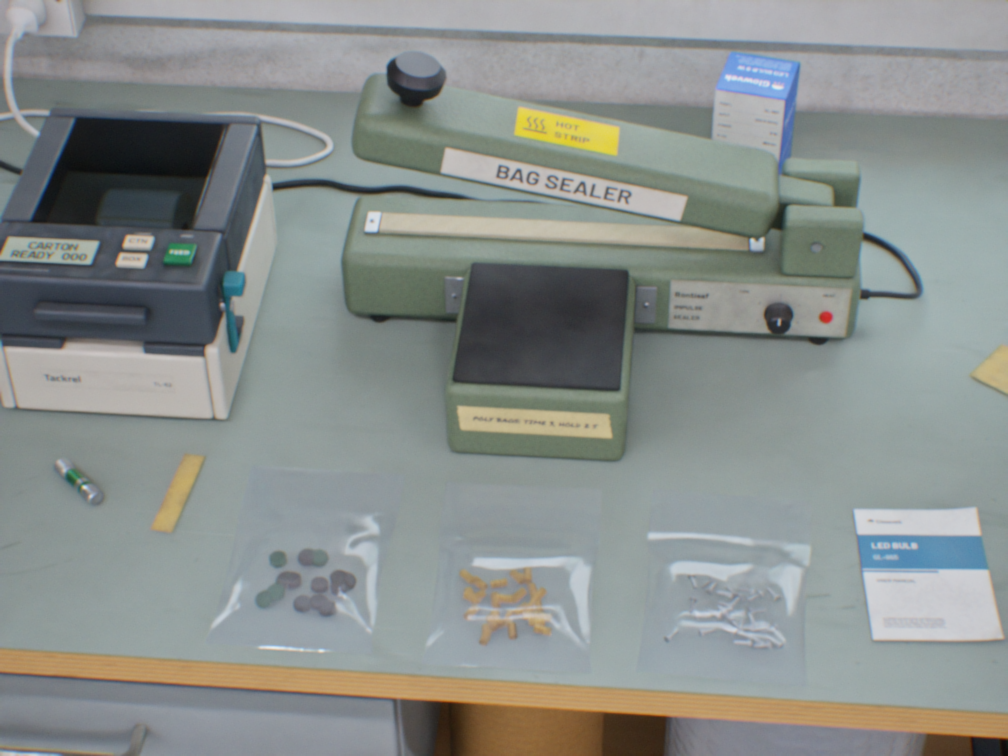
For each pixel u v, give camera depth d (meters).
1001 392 1.682
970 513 1.573
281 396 1.690
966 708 1.435
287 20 1.973
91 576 1.540
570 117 1.669
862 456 1.628
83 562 1.551
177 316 1.586
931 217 1.862
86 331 1.606
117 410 1.662
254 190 1.724
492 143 1.628
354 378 1.706
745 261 1.695
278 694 1.546
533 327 1.628
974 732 1.450
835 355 1.720
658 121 1.982
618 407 1.580
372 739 1.571
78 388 1.649
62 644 1.490
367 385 1.699
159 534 1.573
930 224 1.854
